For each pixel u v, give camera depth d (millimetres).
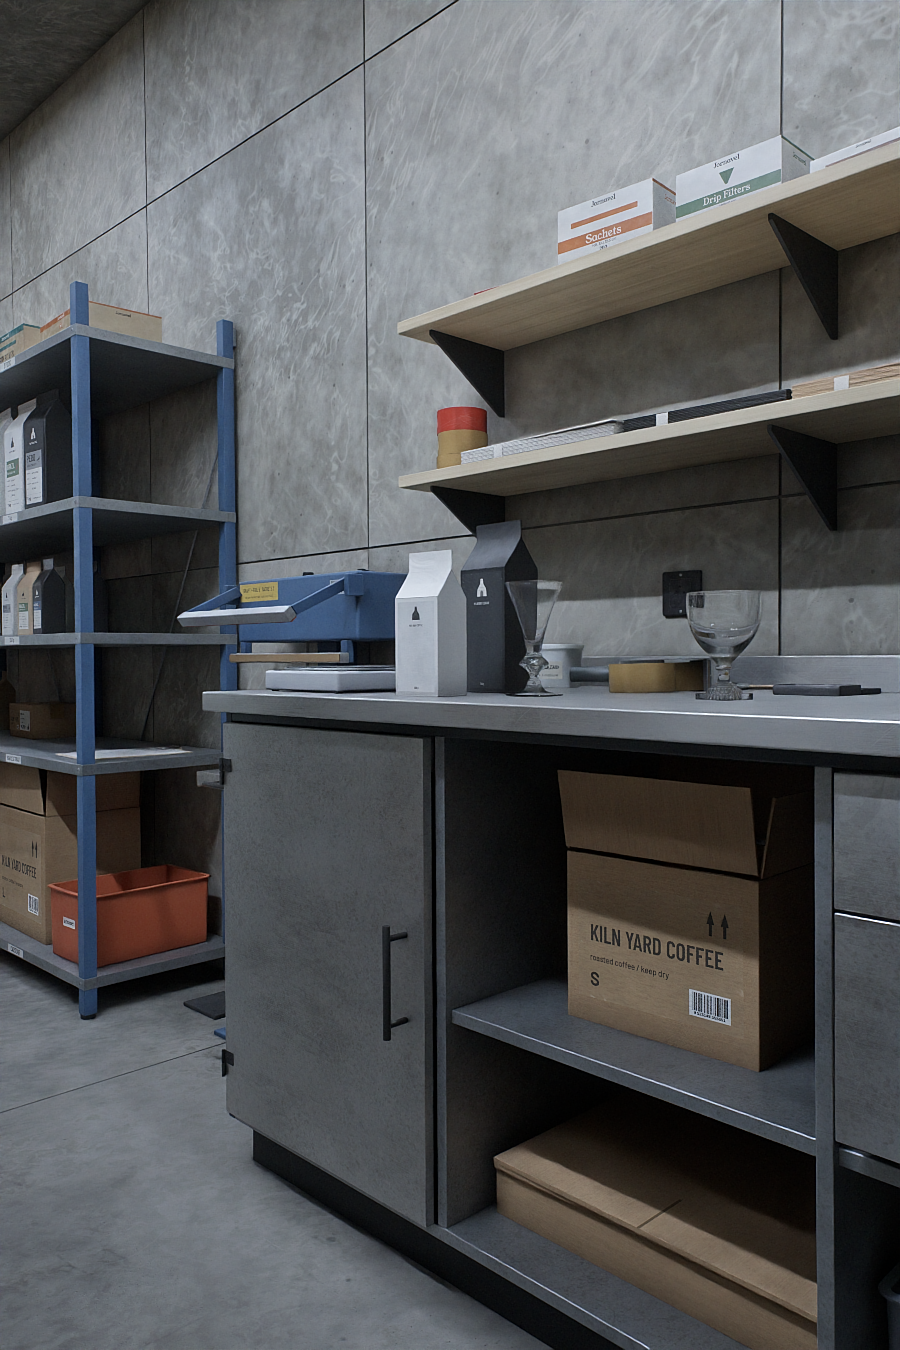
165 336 3343
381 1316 1505
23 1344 1454
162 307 3353
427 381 2453
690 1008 1353
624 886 1422
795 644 1790
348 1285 1579
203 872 3229
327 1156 1685
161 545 3387
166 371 3045
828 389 1552
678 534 1957
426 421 2458
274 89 2881
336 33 2678
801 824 1340
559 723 1276
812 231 1641
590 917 1463
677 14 1943
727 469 1880
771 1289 1229
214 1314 1513
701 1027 1342
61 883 2984
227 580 3018
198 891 3044
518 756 1616
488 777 1569
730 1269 1268
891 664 1654
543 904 1661
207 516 2968
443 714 1426
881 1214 1169
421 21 2447
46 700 4064
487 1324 1486
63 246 3876
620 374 2048
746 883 1295
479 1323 1488
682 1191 1450
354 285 2644
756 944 1287
